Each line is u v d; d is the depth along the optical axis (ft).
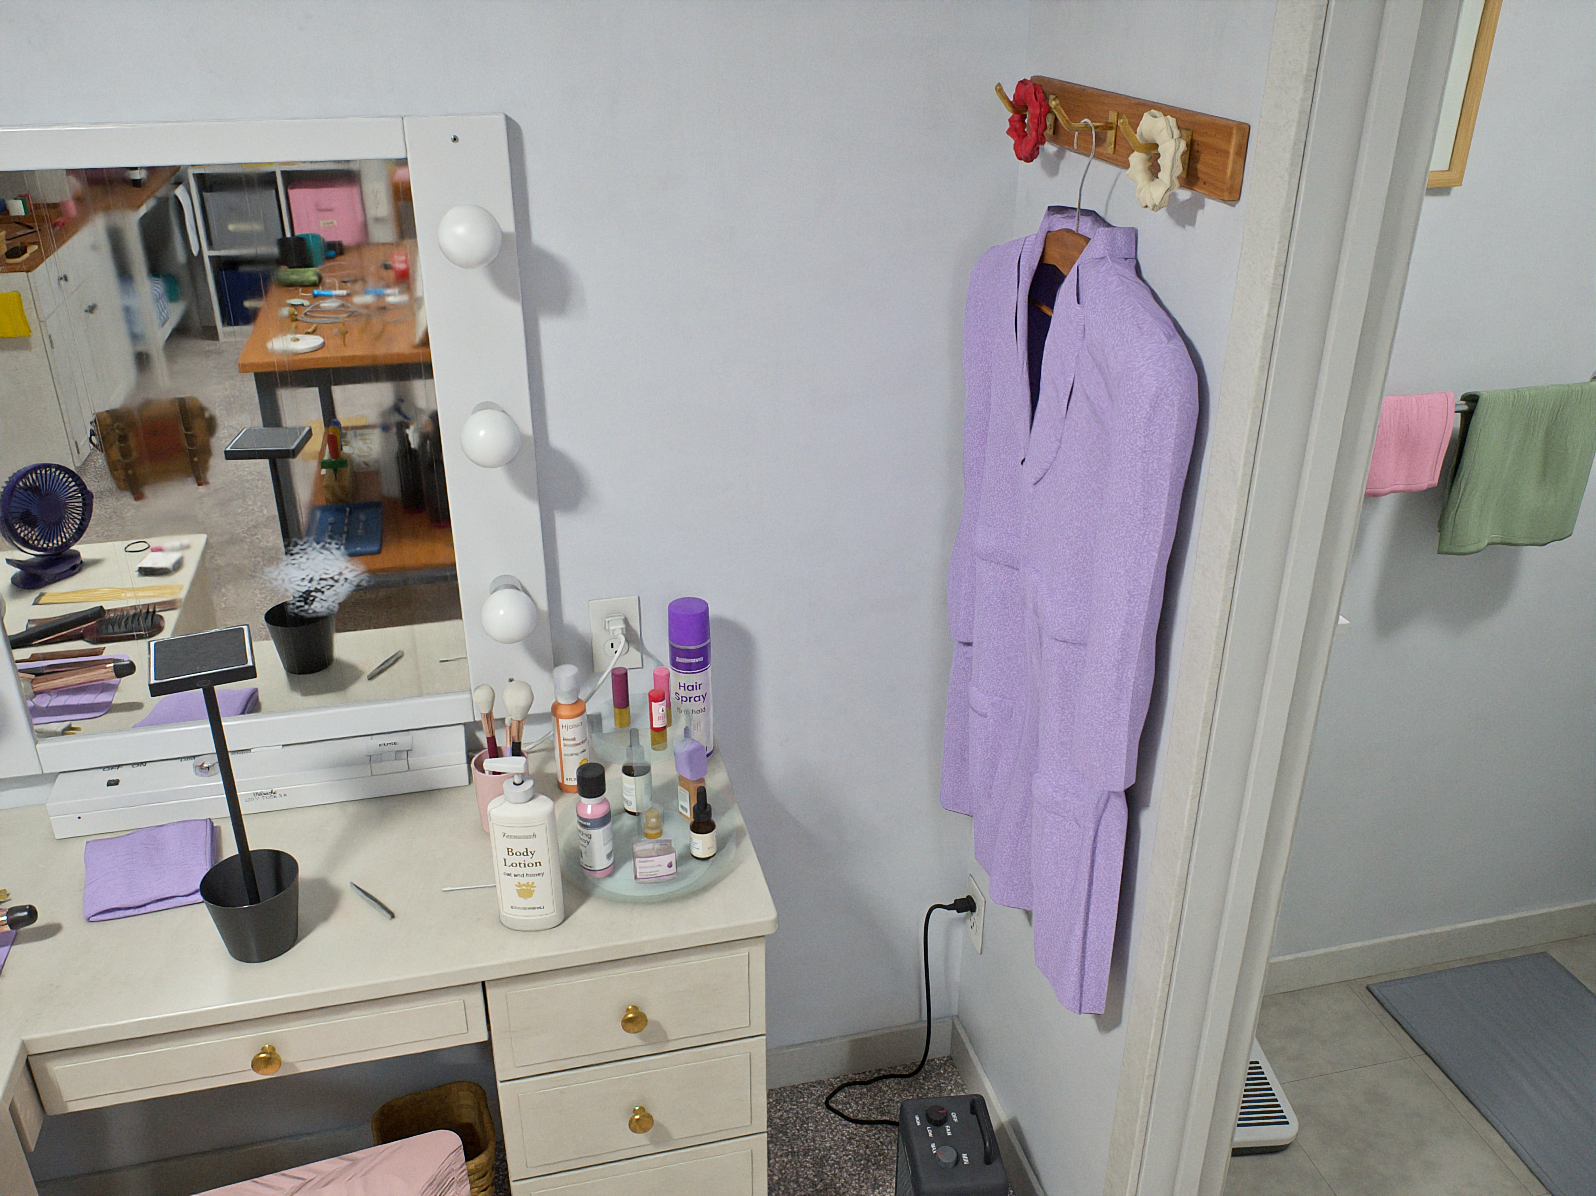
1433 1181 7.109
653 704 5.137
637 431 5.827
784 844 6.982
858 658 6.602
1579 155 6.372
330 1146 7.060
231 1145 6.949
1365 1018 8.178
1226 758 4.683
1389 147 3.789
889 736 6.849
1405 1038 8.031
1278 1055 7.906
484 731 5.672
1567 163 6.375
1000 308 5.295
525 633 5.591
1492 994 8.333
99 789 5.668
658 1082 5.495
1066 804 5.313
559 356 5.604
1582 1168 7.158
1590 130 6.329
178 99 4.866
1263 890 5.011
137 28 4.742
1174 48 4.417
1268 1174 7.146
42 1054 4.743
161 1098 6.718
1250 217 4.013
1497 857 8.375
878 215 5.676
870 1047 7.707
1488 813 8.183
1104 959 5.376
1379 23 3.666
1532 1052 7.909
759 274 5.660
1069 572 5.032
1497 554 7.313
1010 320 5.200
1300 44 3.694
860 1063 7.743
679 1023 5.387
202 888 4.933
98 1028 4.698
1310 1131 7.404
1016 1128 7.020
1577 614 7.650
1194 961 5.086
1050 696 5.246
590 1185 5.652
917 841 7.189
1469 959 8.653
